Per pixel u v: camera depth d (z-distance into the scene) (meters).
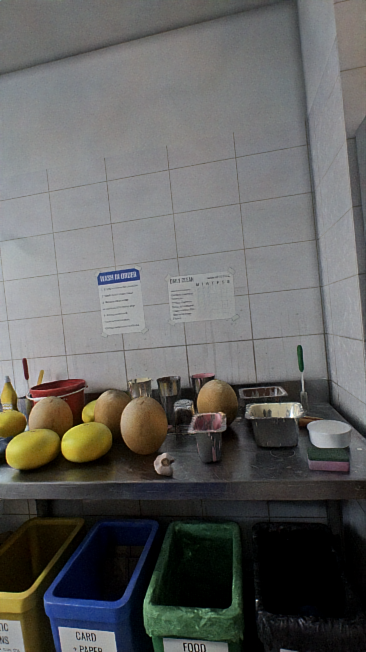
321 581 1.149
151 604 0.890
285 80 1.318
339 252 1.075
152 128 1.420
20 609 0.956
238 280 1.381
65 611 0.921
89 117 1.468
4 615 0.973
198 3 1.281
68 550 1.180
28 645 0.974
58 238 1.516
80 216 1.493
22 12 1.246
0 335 1.589
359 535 1.141
